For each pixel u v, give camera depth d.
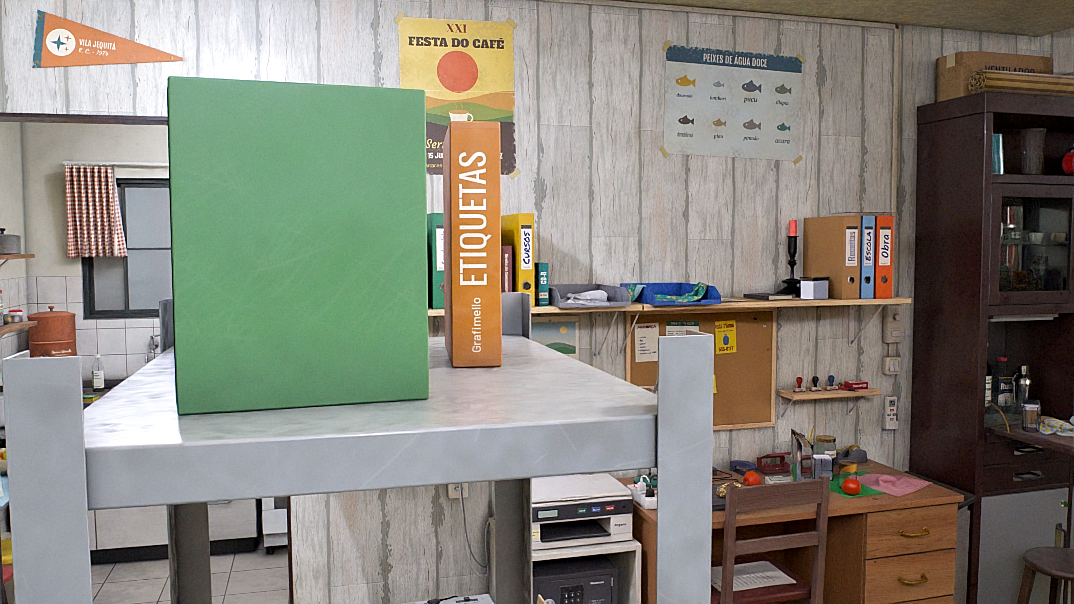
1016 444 3.359
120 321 4.756
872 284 3.244
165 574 4.247
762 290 3.446
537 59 3.141
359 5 2.961
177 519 0.738
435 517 3.144
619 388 0.503
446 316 0.669
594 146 3.220
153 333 4.806
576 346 3.240
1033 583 3.219
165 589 4.060
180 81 0.415
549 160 3.177
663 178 3.302
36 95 2.709
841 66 3.481
